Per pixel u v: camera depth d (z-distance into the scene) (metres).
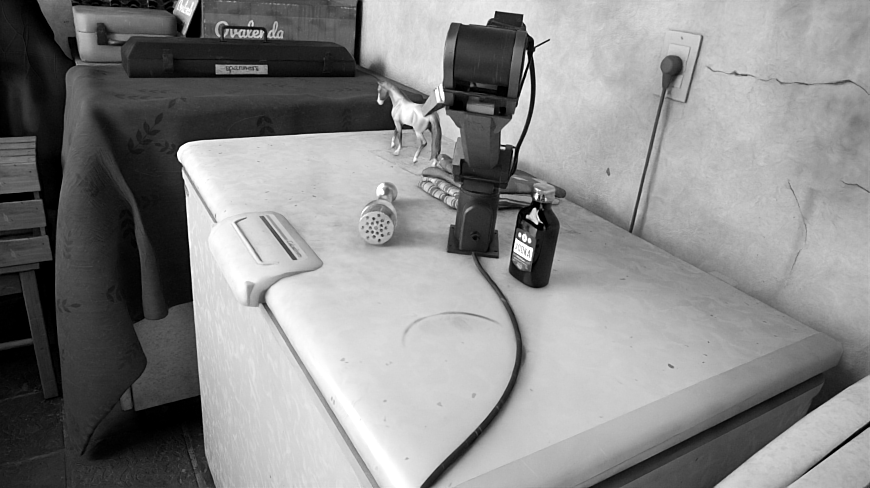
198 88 1.570
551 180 1.414
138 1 1.965
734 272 1.043
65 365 1.464
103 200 1.364
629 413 0.612
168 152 1.428
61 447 1.629
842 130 0.867
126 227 1.448
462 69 0.636
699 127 1.065
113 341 1.434
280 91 1.633
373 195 1.105
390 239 0.939
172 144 1.424
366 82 1.879
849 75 0.850
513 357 0.684
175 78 1.655
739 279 1.037
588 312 0.794
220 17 1.870
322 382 0.643
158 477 1.573
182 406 1.749
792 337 0.791
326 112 1.606
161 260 1.522
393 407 0.589
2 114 1.729
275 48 1.797
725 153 1.029
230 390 1.147
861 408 0.540
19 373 1.878
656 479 0.631
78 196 1.328
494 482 0.512
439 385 0.625
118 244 1.443
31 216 1.563
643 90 1.157
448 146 1.463
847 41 0.847
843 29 0.849
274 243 0.871
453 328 0.727
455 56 0.629
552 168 1.406
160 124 1.394
